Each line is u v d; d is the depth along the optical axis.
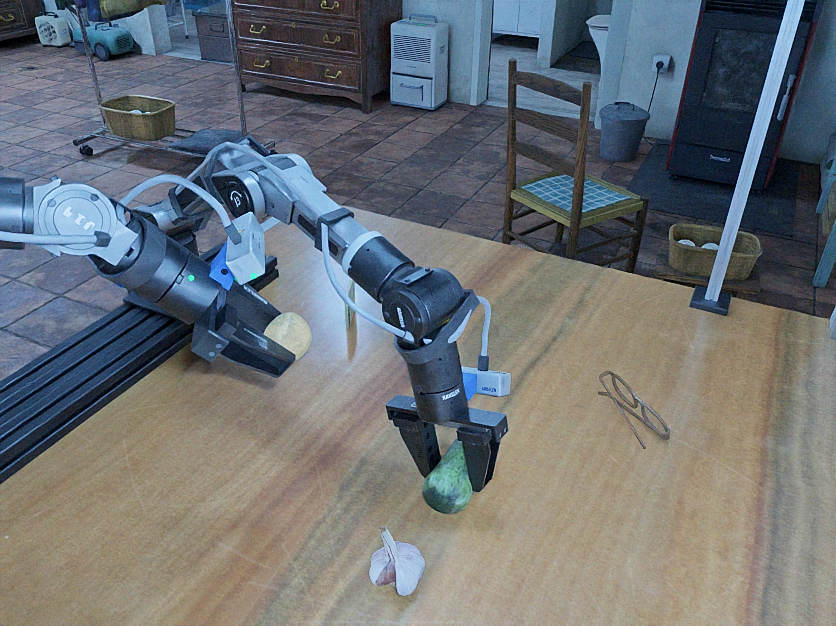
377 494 0.836
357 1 4.076
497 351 1.077
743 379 1.027
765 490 0.849
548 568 0.753
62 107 4.449
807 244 3.023
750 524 0.806
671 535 0.791
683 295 1.220
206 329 0.599
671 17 3.773
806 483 0.859
